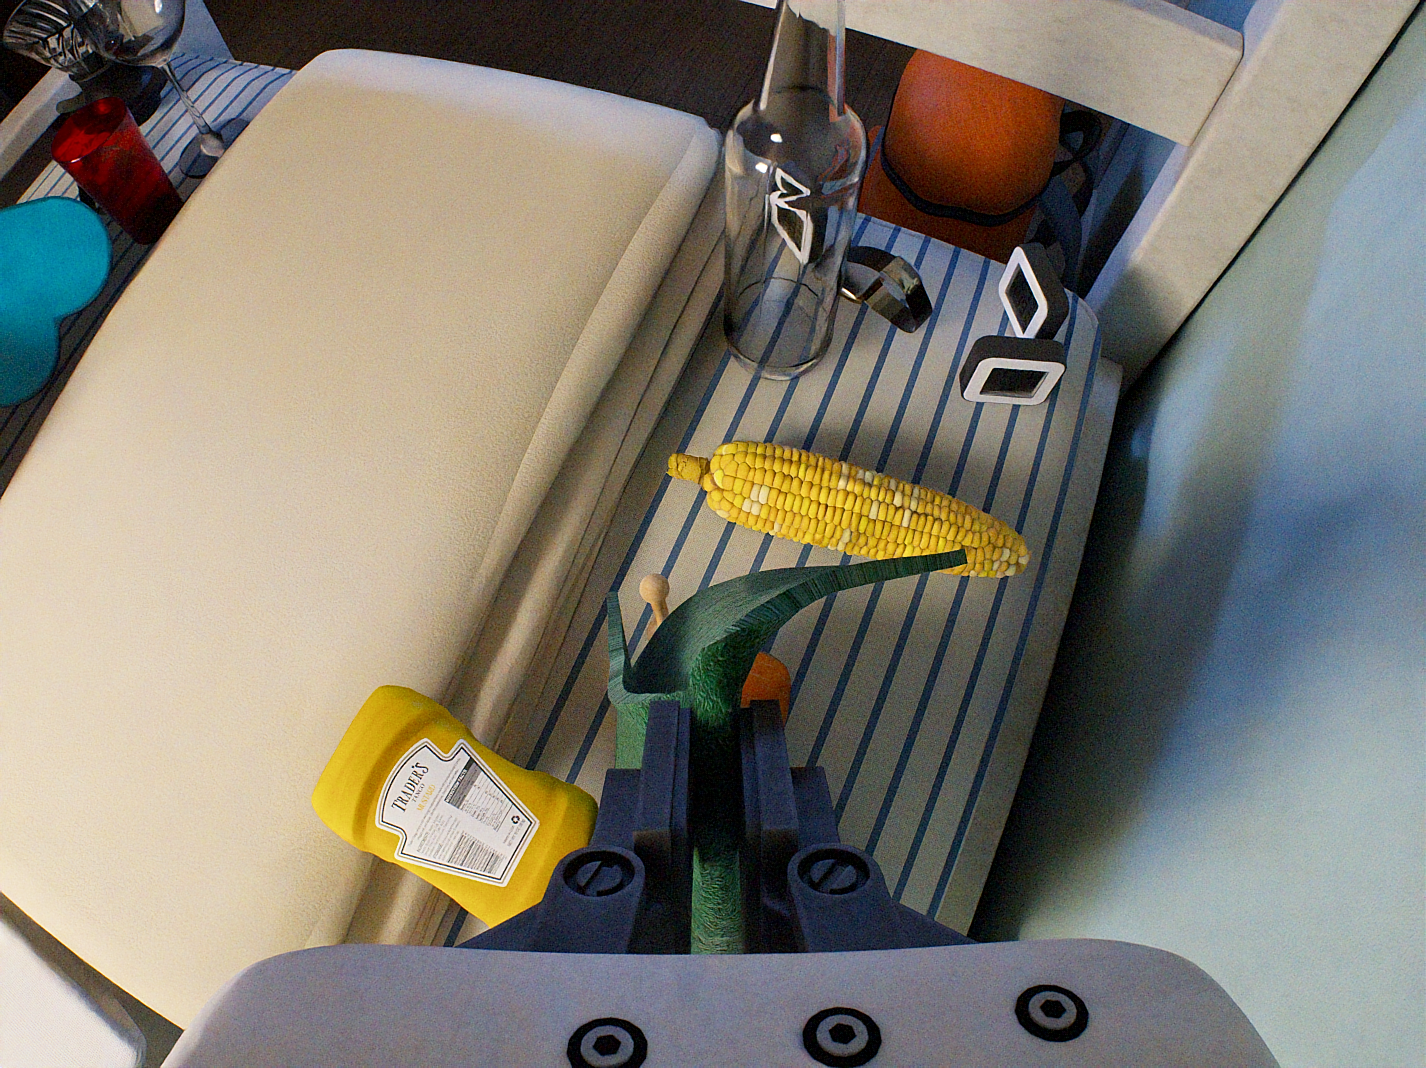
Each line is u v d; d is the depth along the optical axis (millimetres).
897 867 396
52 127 1320
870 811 406
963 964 67
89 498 422
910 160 729
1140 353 580
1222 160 408
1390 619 225
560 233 483
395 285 471
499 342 454
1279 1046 192
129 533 412
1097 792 417
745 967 68
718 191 524
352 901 355
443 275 473
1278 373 370
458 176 503
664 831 107
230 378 448
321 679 382
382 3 1423
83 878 344
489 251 479
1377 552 244
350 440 431
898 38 452
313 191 502
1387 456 254
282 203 499
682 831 110
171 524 414
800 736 421
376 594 399
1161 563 452
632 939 93
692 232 511
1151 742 377
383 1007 63
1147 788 361
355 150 515
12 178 1304
